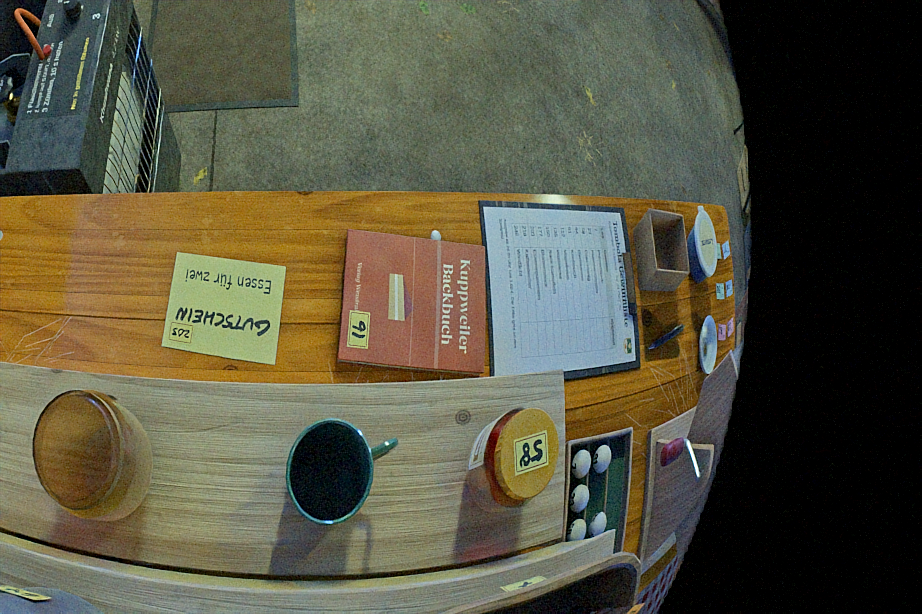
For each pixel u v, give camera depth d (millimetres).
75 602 375
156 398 591
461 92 1705
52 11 1068
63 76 996
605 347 635
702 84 1534
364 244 741
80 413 553
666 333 611
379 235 741
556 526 458
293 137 1736
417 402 545
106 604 392
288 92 1792
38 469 458
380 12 1866
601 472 552
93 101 977
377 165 1659
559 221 718
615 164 1515
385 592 364
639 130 1538
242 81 1830
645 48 1656
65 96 978
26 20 1230
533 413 424
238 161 1735
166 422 580
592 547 328
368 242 741
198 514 541
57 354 776
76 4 1017
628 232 688
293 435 556
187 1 2000
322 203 795
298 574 503
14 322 804
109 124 1063
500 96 1678
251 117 1784
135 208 838
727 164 1358
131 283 797
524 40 1745
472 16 1811
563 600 314
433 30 1809
